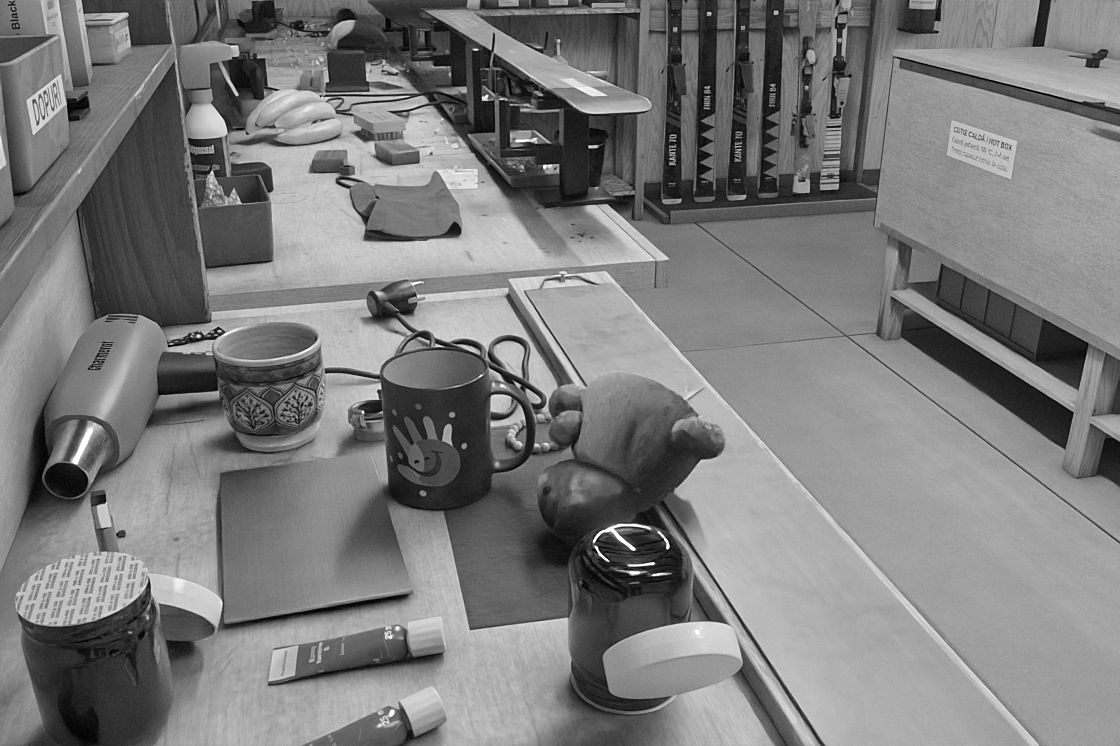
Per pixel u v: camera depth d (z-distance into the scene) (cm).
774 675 59.8
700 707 60.0
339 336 112.0
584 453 72.3
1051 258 263.9
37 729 58.1
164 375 92.5
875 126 535.9
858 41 515.6
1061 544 238.2
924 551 235.9
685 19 486.8
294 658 63.2
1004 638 207.5
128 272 111.5
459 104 232.9
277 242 143.5
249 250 133.8
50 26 70.7
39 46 51.2
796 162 504.4
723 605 65.9
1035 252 269.6
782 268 421.2
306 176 178.7
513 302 121.6
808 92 494.5
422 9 271.8
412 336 109.3
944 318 320.7
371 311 116.5
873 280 407.8
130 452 86.8
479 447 79.4
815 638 62.4
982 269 292.0
